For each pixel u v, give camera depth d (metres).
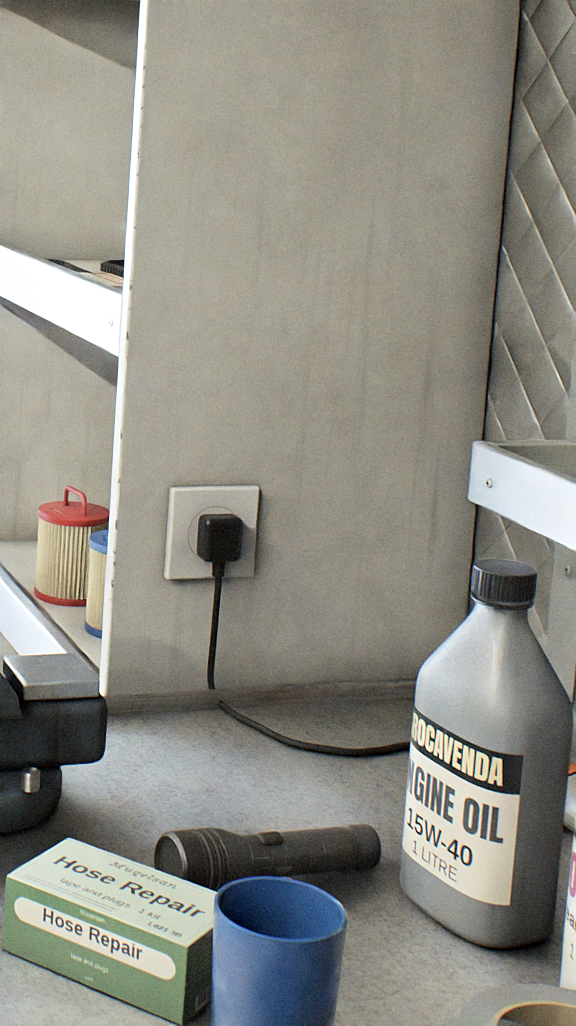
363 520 1.536
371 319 1.511
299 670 1.539
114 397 2.125
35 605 1.861
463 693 1.087
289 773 1.343
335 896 1.143
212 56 1.437
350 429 1.520
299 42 1.457
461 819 1.086
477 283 1.536
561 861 1.212
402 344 1.523
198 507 1.479
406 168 1.501
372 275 1.506
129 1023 0.977
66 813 1.250
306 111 1.467
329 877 1.170
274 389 1.494
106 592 1.488
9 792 1.211
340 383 1.511
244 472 1.497
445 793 1.099
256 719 1.454
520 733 1.060
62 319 1.621
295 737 1.418
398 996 1.020
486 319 1.543
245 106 1.451
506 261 1.531
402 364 1.526
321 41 1.462
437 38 1.492
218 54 1.438
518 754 1.061
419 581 1.561
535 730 1.062
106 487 2.139
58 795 1.253
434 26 1.490
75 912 1.014
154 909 1.009
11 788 1.218
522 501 1.245
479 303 1.539
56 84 2.050
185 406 1.473
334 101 1.473
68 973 1.020
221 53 1.439
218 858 1.116
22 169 2.053
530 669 1.077
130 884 1.039
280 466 1.506
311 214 1.481
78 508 1.899
